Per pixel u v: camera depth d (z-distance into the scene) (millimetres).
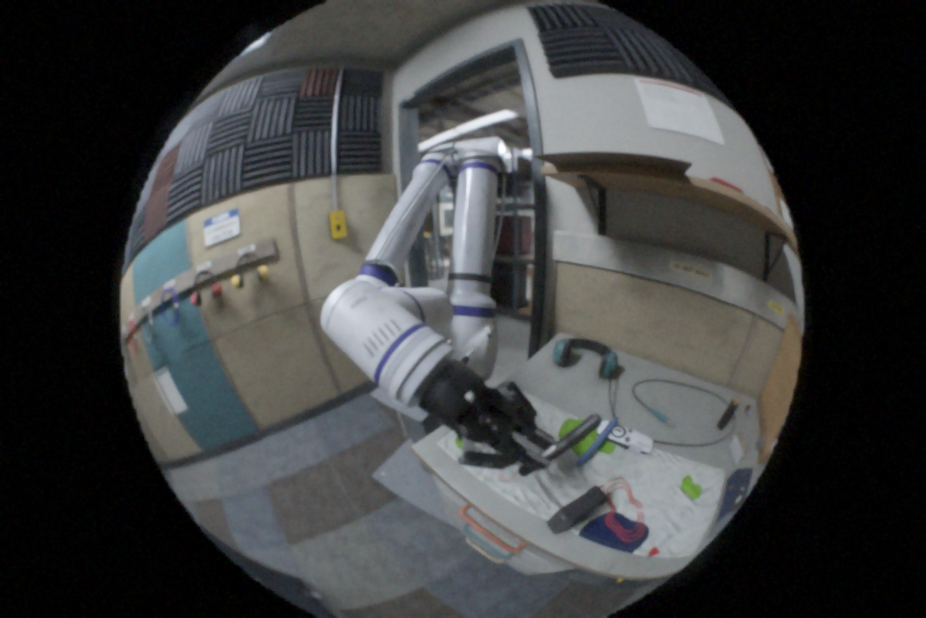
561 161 398
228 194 637
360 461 1023
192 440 498
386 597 279
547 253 803
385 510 756
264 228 861
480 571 463
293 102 639
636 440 311
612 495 238
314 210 1042
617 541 148
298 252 1045
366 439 1184
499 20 365
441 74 753
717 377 371
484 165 571
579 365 606
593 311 698
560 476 307
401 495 840
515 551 225
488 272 601
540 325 920
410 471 982
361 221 1268
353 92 863
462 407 227
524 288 2940
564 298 767
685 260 413
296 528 509
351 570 387
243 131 515
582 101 459
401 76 950
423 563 502
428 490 877
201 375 662
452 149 577
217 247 671
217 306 738
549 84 495
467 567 487
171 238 378
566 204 682
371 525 663
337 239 1195
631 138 418
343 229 1166
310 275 1135
